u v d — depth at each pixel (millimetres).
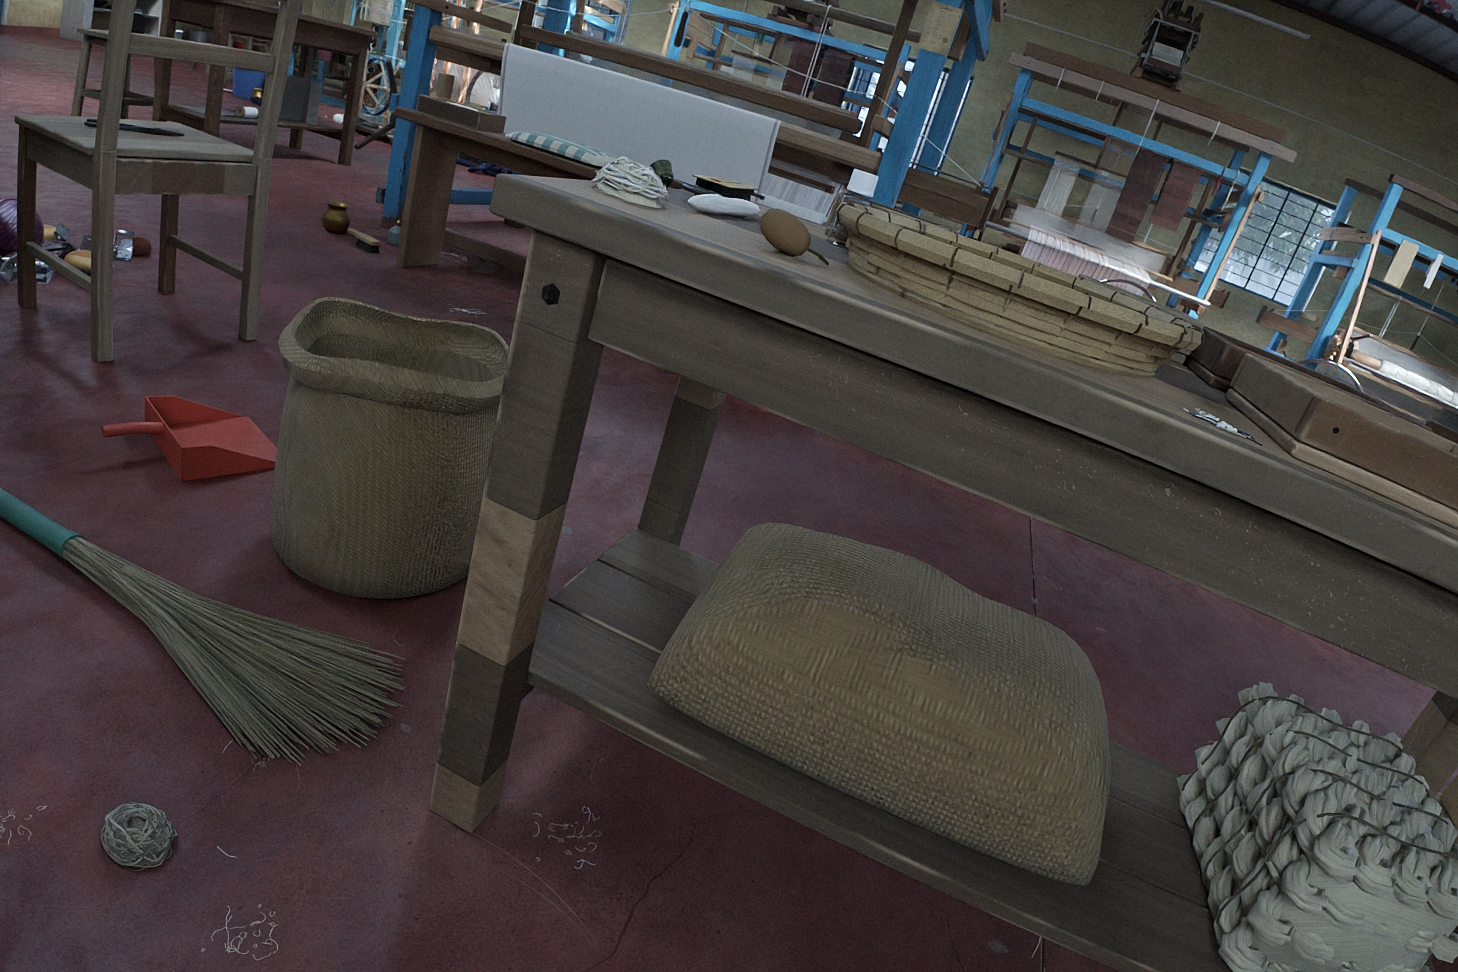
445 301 2652
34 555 1030
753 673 804
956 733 762
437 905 788
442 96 3330
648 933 832
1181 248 6598
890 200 2649
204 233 2593
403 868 814
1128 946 733
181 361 1698
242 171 1702
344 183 4022
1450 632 497
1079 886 793
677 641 842
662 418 2250
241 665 966
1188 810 917
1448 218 6523
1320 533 518
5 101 3860
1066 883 792
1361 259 5513
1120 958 720
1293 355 7388
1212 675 1789
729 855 959
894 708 774
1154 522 550
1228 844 808
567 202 588
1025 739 757
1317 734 845
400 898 782
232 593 1104
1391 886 634
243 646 985
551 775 992
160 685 917
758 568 867
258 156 1719
